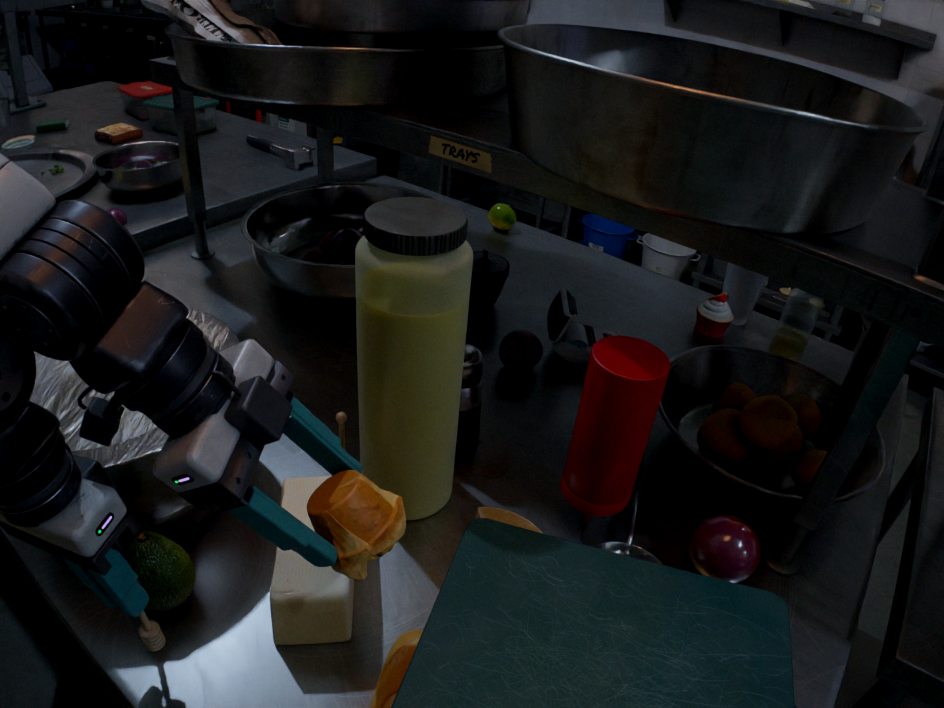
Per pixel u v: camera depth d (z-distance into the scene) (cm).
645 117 48.6
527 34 71.7
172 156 146.1
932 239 47.5
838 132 45.7
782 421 76.7
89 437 41.6
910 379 270.7
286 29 109.4
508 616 49.9
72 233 33.0
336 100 74.1
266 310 107.0
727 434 81.1
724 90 81.9
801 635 63.1
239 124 186.6
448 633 48.2
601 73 48.0
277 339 100.2
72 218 33.5
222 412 40.3
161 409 38.1
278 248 121.4
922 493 83.0
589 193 62.6
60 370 64.7
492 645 47.7
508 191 357.4
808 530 66.9
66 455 40.6
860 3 247.2
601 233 309.4
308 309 108.4
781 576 69.7
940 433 95.0
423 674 45.2
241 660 56.2
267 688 54.3
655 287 127.1
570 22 335.1
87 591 59.7
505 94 89.4
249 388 40.7
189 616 59.3
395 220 55.3
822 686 58.0
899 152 50.4
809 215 51.6
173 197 135.3
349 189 129.0
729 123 46.1
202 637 57.6
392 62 72.7
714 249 57.3
